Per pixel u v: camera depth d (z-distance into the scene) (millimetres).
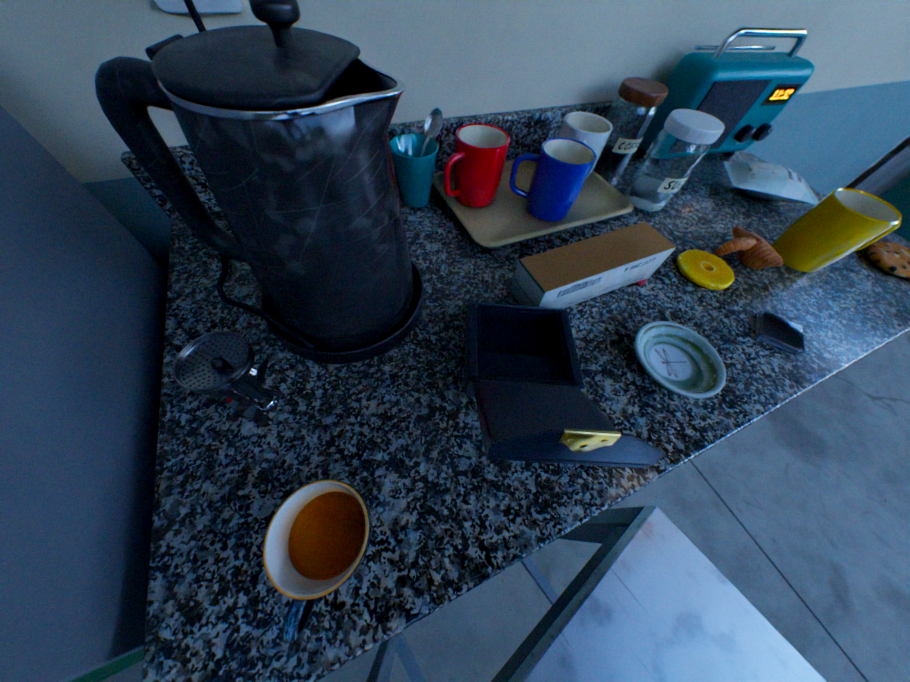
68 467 206
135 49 295
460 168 421
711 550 979
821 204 405
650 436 291
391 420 281
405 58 384
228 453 255
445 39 385
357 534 208
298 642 197
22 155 249
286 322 282
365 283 248
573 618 222
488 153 392
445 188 422
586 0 412
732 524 1026
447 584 219
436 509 244
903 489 1134
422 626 829
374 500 244
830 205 393
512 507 249
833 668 845
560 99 512
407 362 315
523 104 493
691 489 1078
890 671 850
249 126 149
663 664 212
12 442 180
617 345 347
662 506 1040
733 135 577
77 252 271
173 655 190
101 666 197
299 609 170
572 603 235
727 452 1162
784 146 925
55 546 184
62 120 312
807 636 879
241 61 148
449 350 327
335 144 169
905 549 1023
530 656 217
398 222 247
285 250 206
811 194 530
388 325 306
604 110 542
